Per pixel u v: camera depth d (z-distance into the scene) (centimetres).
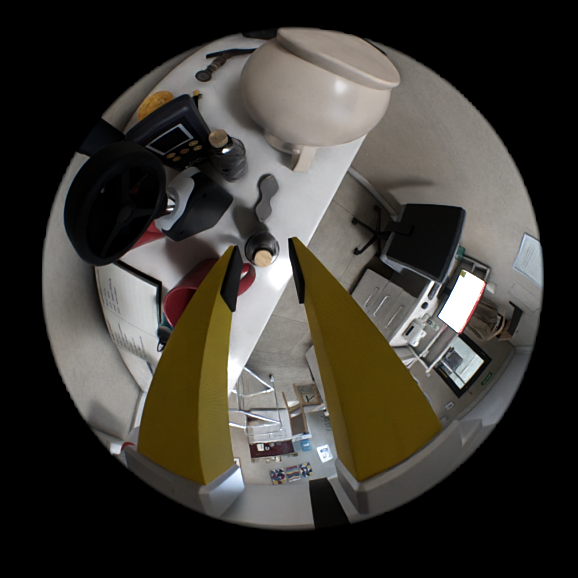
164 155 7.0
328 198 20.1
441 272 41.5
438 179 40.0
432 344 86.1
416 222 58.3
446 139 15.8
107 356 14.9
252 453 158.4
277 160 16.1
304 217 20.7
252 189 17.3
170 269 18.6
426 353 83.9
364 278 133.3
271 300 25.6
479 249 46.1
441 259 42.1
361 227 120.7
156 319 19.9
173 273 19.0
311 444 221.3
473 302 51.5
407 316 78.8
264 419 101.0
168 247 17.1
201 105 8.1
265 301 25.4
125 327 18.2
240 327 26.6
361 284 134.5
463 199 34.1
